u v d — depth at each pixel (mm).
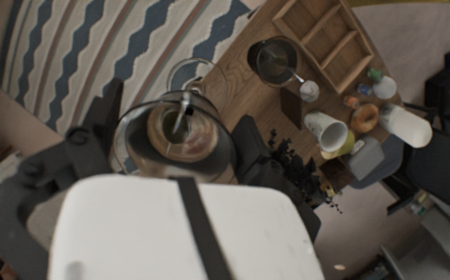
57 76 1010
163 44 1036
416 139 390
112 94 84
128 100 1154
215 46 1075
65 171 58
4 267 610
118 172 1383
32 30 842
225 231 59
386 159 1021
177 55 1073
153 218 51
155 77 1114
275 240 65
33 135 1160
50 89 1036
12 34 810
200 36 1041
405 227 2534
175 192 62
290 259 62
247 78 443
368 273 2893
